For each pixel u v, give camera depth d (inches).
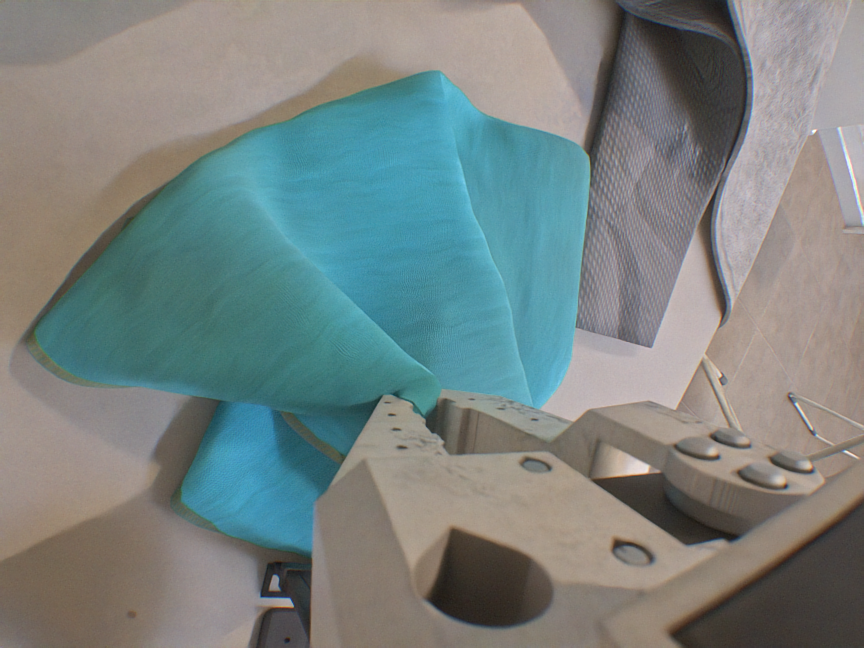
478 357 5.52
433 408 4.77
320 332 4.40
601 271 7.16
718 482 2.22
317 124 5.06
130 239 4.29
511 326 5.69
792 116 8.57
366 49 5.58
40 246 4.45
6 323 4.39
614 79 6.98
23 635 4.75
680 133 7.41
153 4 4.51
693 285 8.69
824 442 84.50
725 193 8.21
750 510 2.13
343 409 4.76
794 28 7.02
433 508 2.03
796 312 76.20
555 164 6.13
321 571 2.05
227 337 4.31
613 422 2.97
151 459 5.24
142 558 5.31
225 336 4.30
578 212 6.37
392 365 4.60
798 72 7.79
